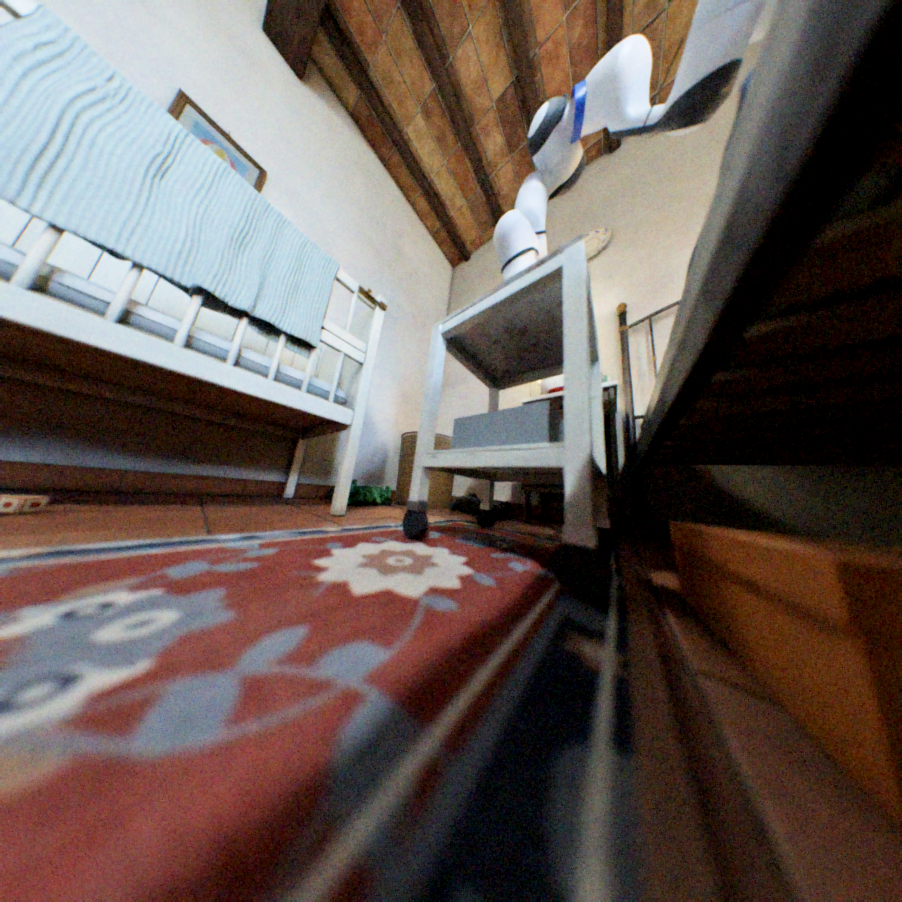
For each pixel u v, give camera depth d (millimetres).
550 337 597
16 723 92
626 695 136
